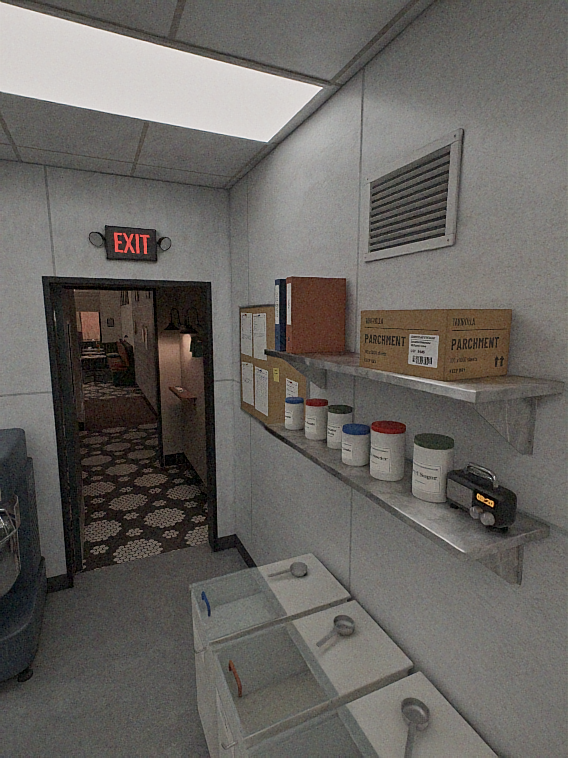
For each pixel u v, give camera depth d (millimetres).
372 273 1511
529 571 1028
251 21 1265
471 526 968
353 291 1627
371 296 1525
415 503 1083
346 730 1255
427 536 959
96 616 2582
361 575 1705
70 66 1482
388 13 1236
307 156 1890
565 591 952
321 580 1832
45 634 2446
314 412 1608
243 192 2667
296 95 1666
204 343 3106
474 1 1072
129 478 4722
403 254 1344
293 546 2307
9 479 2047
